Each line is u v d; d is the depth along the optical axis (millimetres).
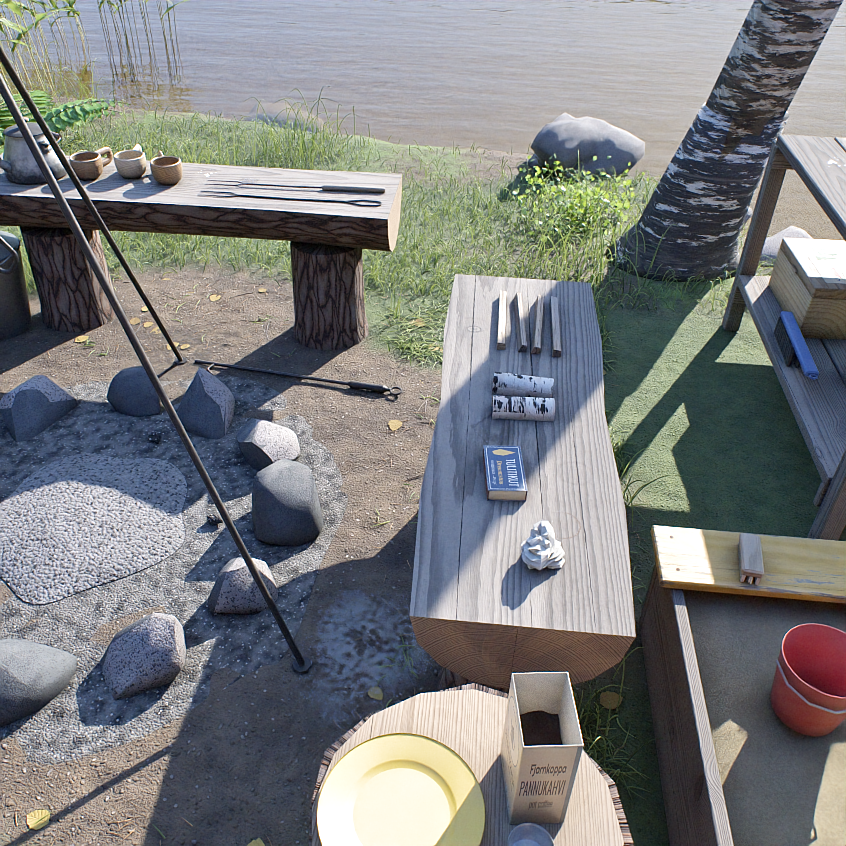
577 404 1546
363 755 951
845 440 1890
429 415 2272
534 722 916
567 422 1501
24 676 1499
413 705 1021
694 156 2784
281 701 1553
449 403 1540
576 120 3845
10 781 1417
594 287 2698
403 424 2238
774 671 1380
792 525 1956
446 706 1020
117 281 2843
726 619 1458
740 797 1214
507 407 1494
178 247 2951
